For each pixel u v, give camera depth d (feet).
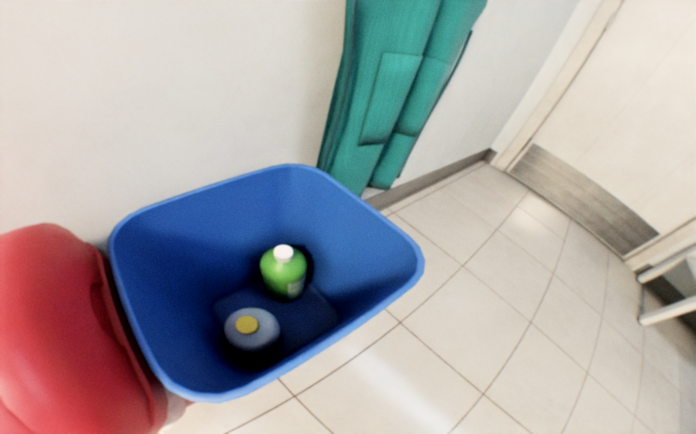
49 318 0.288
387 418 1.184
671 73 1.229
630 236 2.516
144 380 0.430
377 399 1.285
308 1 0.599
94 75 0.428
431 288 2.012
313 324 1.645
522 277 2.222
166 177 0.867
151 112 0.635
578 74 2.173
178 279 1.151
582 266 2.480
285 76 0.836
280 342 1.312
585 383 1.314
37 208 0.547
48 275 0.350
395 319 1.761
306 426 1.102
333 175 1.445
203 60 0.604
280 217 1.396
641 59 1.417
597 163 2.604
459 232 2.593
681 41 0.953
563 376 1.391
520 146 3.470
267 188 1.161
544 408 1.185
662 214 2.006
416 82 1.151
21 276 0.287
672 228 1.919
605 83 1.955
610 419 1.003
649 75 1.449
